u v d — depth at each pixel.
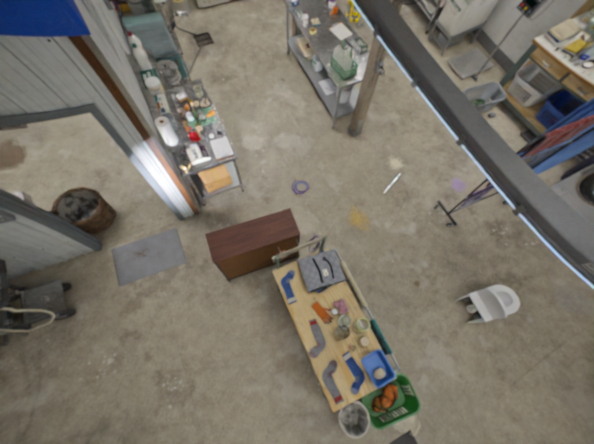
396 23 1.533
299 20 4.786
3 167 4.710
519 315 4.083
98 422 3.559
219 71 5.580
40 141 4.901
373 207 4.626
